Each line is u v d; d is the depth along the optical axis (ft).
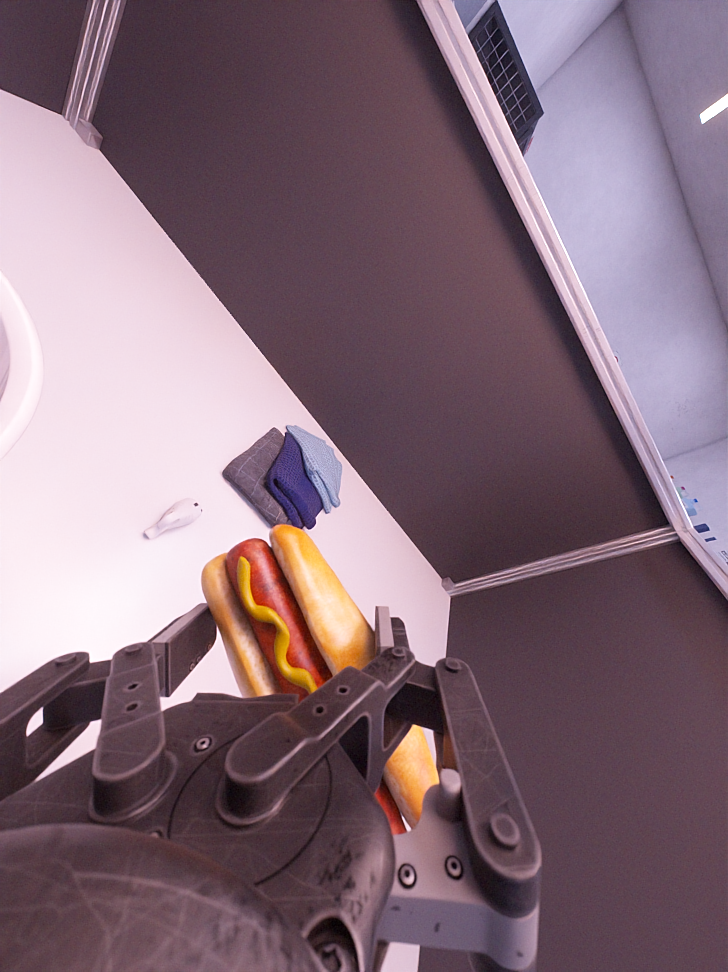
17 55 1.723
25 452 1.204
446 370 2.247
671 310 11.368
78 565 1.182
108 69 1.927
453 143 1.665
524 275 1.856
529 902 0.173
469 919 0.179
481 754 0.244
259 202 2.053
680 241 10.423
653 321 11.659
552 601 2.542
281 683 0.438
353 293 2.167
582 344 1.935
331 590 0.482
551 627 2.381
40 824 0.194
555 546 2.720
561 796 1.648
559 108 9.653
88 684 0.337
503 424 2.324
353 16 1.544
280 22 1.623
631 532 2.463
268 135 1.867
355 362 2.406
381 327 2.226
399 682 0.332
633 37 8.638
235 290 2.389
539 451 2.349
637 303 11.517
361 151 1.785
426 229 1.878
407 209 1.856
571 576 2.613
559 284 1.756
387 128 1.708
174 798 0.210
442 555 3.141
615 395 1.947
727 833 1.277
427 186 1.780
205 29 1.716
